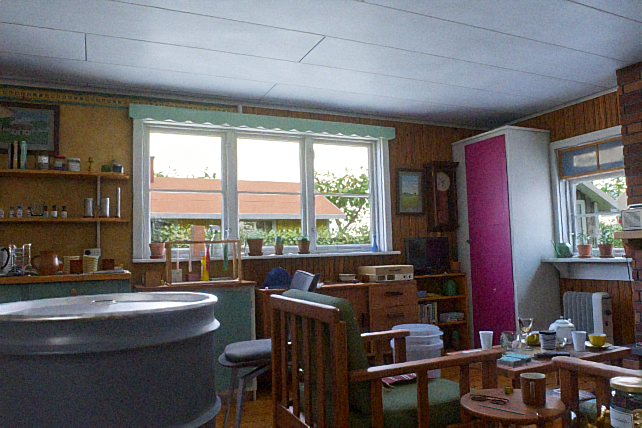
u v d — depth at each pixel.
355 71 3.232
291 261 3.869
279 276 3.473
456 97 3.852
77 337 1.087
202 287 3.143
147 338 1.150
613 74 3.393
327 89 3.577
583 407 1.706
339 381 1.647
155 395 1.157
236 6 2.326
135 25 2.480
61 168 3.139
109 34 2.568
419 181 4.418
